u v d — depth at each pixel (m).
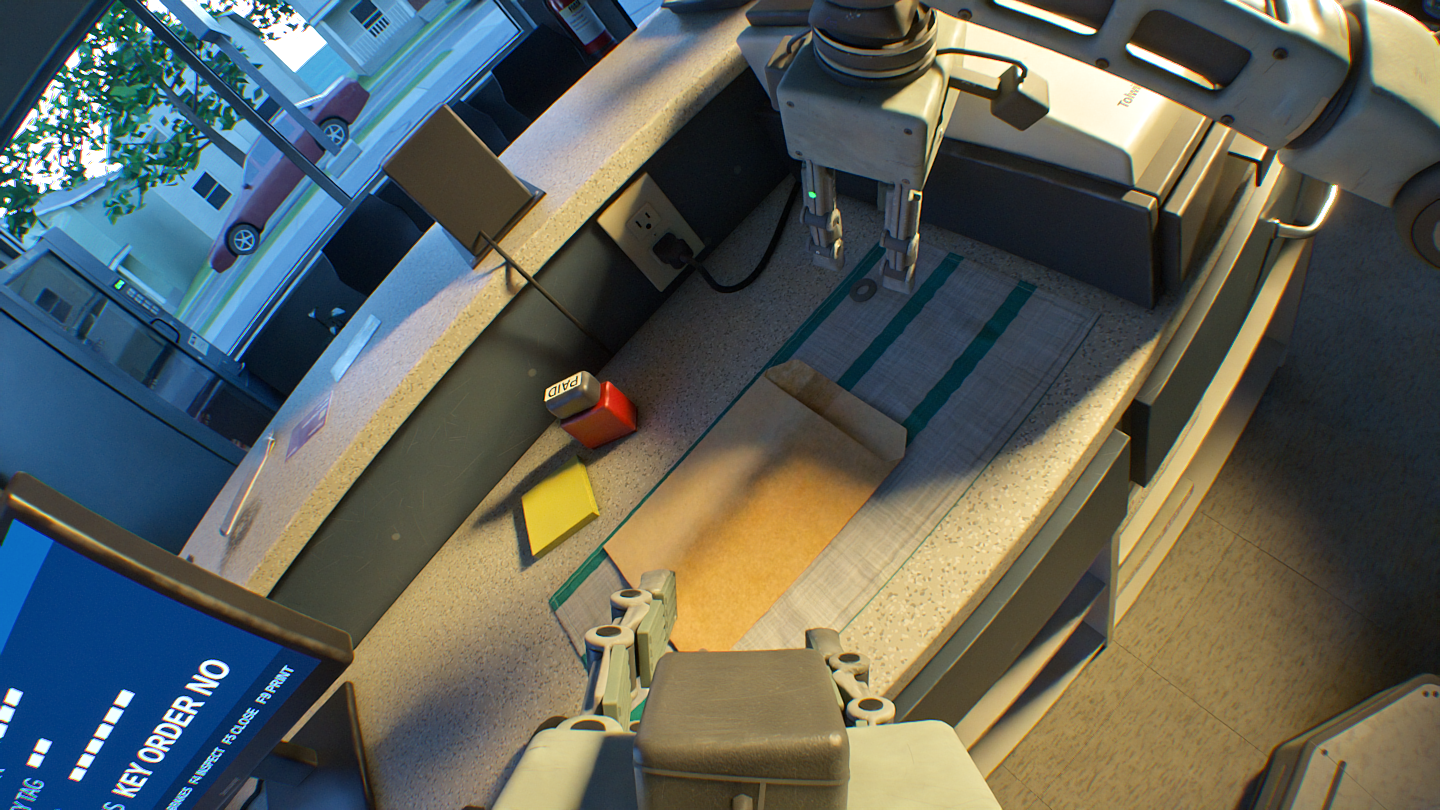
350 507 0.594
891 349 0.504
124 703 0.374
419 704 0.557
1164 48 0.204
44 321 1.437
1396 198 0.184
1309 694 0.740
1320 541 0.851
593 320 0.663
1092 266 0.408
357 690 0.617
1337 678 0.722
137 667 0.370
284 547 0.547
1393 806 0.445
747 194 0.698
